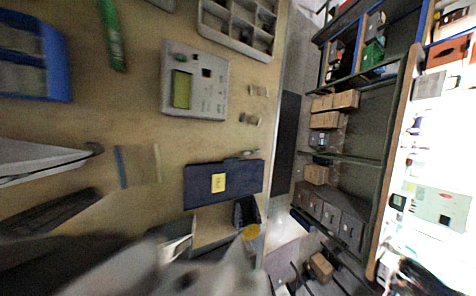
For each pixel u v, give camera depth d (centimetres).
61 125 13.6
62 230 14.6
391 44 111.3
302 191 140.7
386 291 143.8
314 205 124.5
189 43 18.5
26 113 12.5
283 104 130.1
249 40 22.8
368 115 123.6
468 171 75.0
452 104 81.4
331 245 229.9
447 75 61.9
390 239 78.9
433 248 84.3
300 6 126.0
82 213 15.2
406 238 95.6
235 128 23.8
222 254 27.5
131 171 16.9
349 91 114.0
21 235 8.9
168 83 15.2
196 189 20.0
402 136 72.0
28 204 13.2
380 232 75.1
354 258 88.4
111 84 15.1
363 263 83.7
